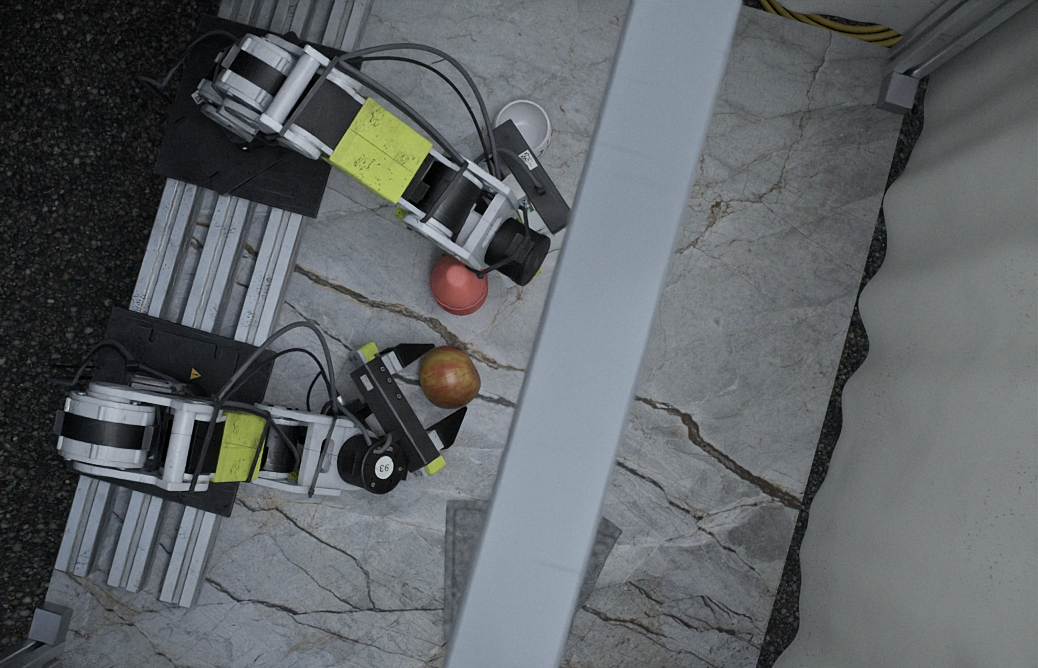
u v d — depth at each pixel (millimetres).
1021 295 985
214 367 1335
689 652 1387
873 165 1415
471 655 364
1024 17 1162
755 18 1420
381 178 1028
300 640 1379
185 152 1353
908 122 2272
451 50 1411
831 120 1416
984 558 904
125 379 1332
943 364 1129
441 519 1388
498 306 1399
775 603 2229
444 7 1413
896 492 1149
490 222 1088
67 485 2212
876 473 1224
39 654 1296
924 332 1220
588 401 368
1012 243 1013
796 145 1414
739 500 1395
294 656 1378
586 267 370
